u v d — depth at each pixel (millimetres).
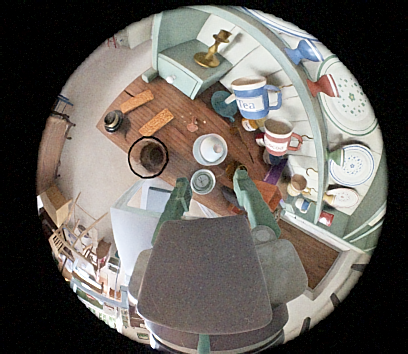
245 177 122
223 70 213
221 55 182
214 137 303
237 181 120
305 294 430
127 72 532
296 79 74
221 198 457
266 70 169
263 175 538
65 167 415
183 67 166
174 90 270
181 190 119
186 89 258
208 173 389
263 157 500
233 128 375
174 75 205
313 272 721
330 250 704
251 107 182
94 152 684
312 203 559
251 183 114
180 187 125
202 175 386
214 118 358
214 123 363
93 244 577
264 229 58
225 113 364
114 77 465
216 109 344
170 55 133
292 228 1576
